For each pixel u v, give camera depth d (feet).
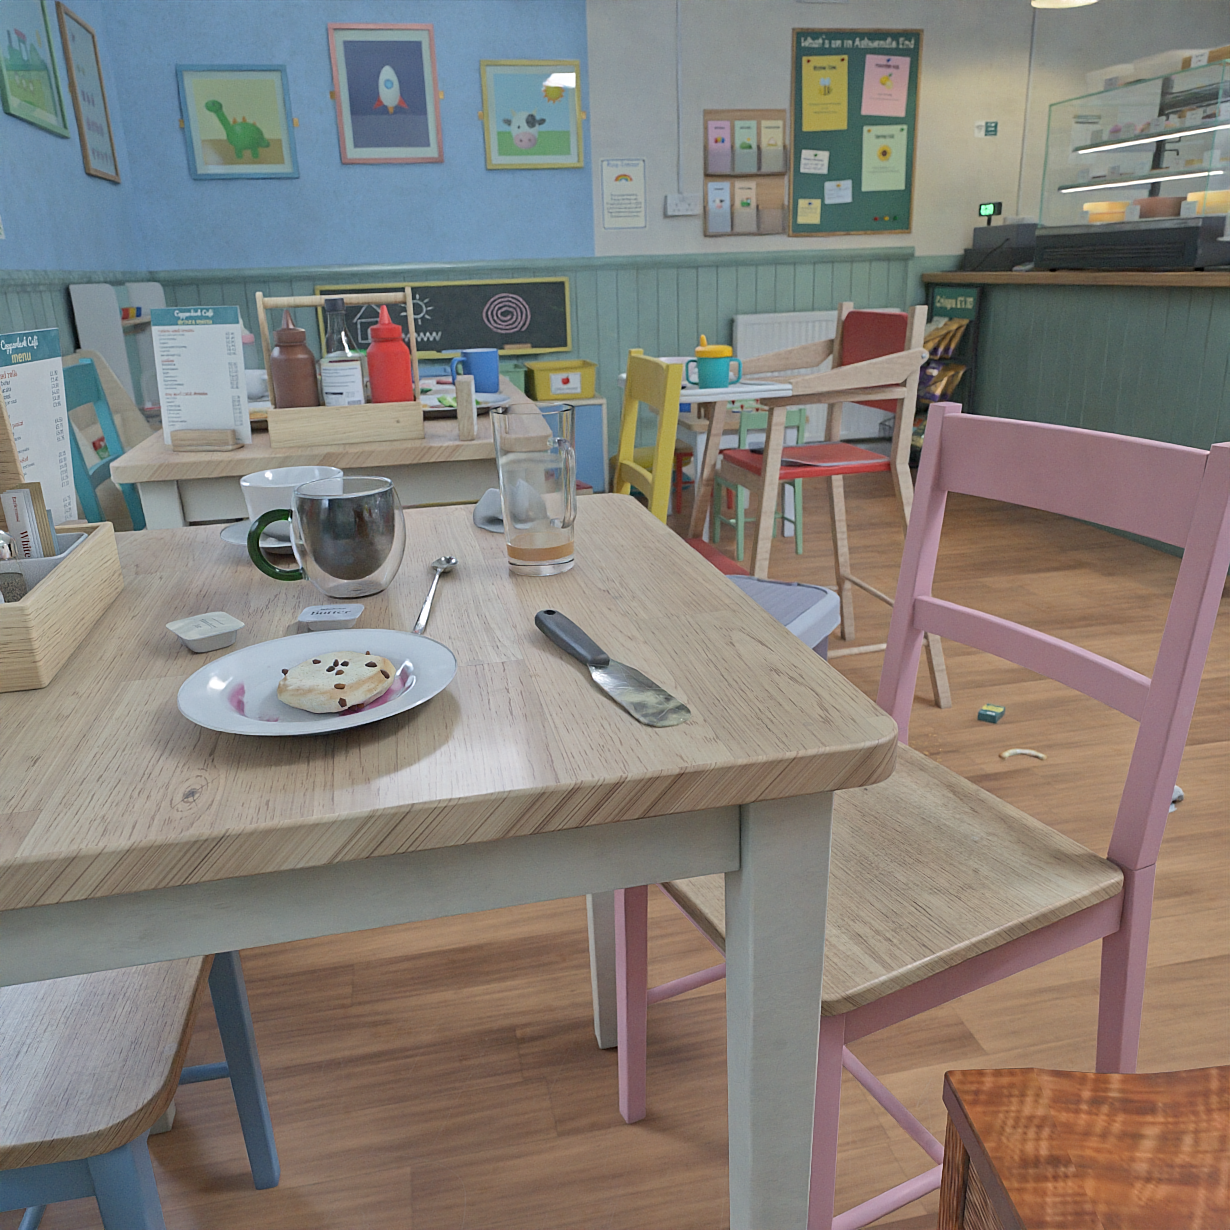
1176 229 11.072
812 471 7.286
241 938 1.884
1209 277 10.439
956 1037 4.521
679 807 1.817
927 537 3.899
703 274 15.451
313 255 14.279
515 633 2.491
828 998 2.644
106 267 11.971
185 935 1.858
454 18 13.734
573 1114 4.180
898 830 3.395
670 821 2.011
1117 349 12.073
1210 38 15.915
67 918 1.798
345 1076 4.419
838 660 8.800
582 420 14.444
